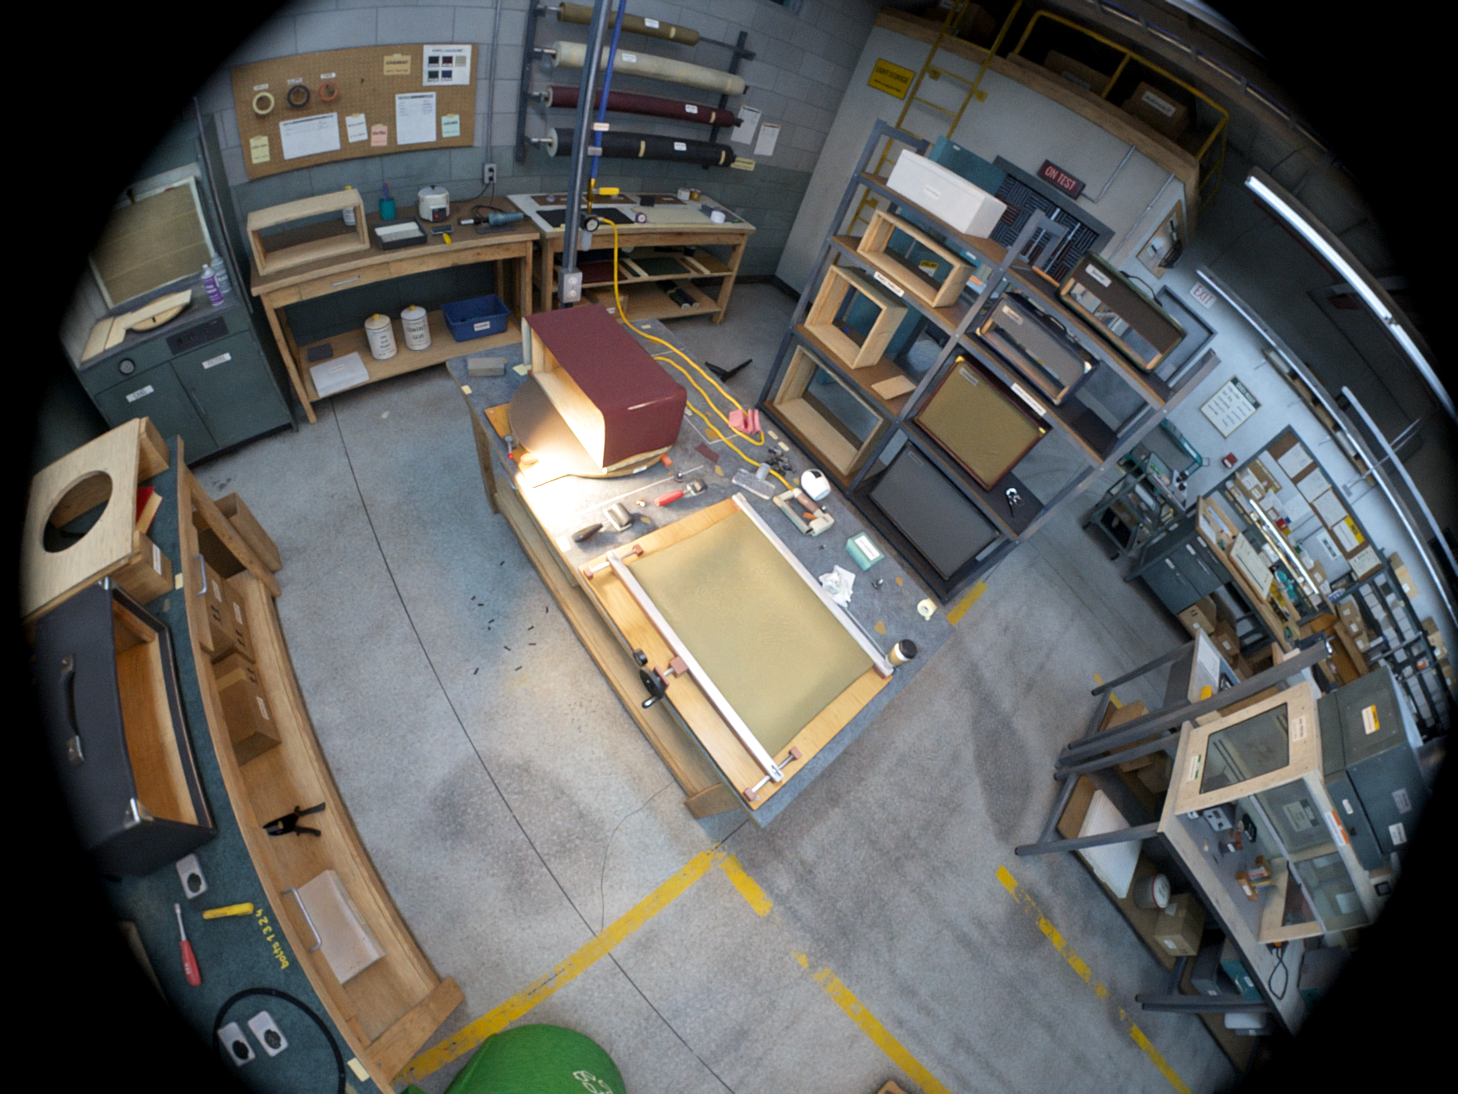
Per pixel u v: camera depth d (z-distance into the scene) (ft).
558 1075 2.774
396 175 6.278
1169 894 5.957
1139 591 12.696
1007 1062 4.778
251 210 4.838
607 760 5.915
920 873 6.254
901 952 5.522
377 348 7.398
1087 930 6.309
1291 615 10.466
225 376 5.129
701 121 8.394
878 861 6.201
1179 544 10.964
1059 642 10.039
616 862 5.260
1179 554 11.062
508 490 7.068
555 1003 4.136
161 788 1.876
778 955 5.147
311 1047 1.561
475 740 5.489
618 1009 4.300
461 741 5.421
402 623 5.924
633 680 6.106
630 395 4.263
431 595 6.284
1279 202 4.714
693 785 5.603
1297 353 11.372
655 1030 4.267
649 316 11.038
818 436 10.674
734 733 3.726
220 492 5.722
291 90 3.780
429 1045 3.386
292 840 3.691
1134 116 6.895
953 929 5.874
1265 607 9.610
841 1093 4.238
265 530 5.769
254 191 4.651
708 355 11.728
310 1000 1.736
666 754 5.714
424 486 7.175
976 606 9.740
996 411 7.225
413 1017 2.680
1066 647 10.031
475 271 8.985
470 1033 3.631
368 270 5.845
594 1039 4.022
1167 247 10.108
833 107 10.701
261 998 1.588
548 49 5.648
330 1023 1.709
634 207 9.175
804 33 8.241
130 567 2.177
